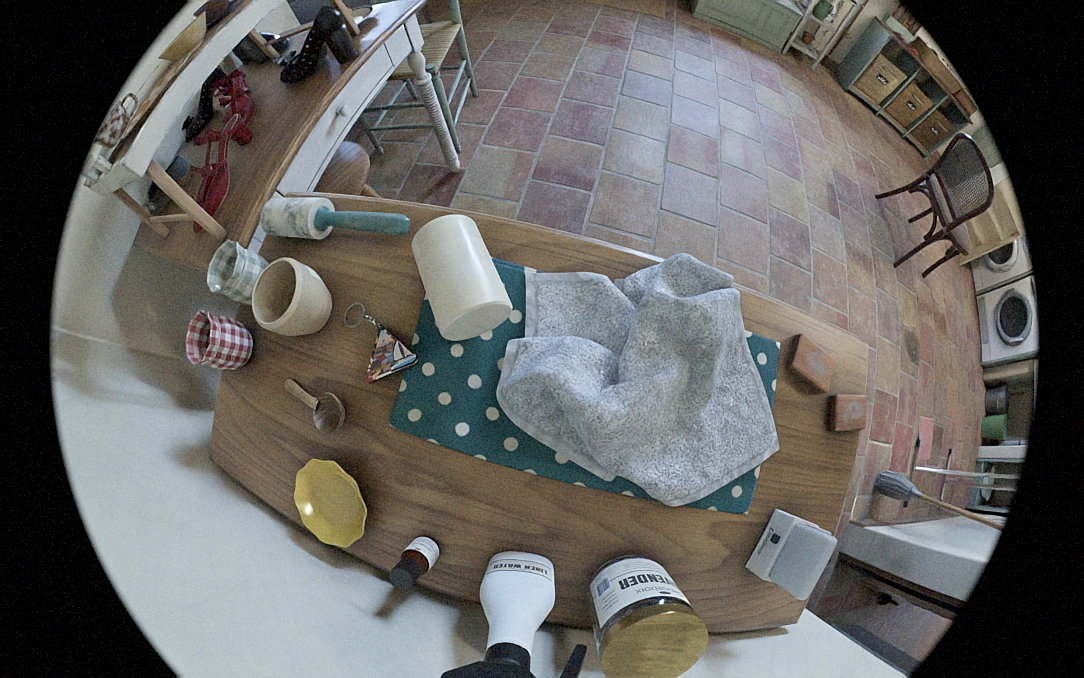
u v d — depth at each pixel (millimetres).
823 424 315
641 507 306
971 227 968
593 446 287
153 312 541
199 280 716
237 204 386
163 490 197
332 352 333
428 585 292
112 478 129
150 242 388
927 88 842
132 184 334
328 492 302
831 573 923
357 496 301
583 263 347
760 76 1378
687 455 305
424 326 334
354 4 773
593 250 349
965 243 705
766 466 310
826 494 300
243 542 228
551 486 311
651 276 331
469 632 257
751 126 1285
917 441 995
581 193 1197
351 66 437
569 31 1406
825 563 195
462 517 305
